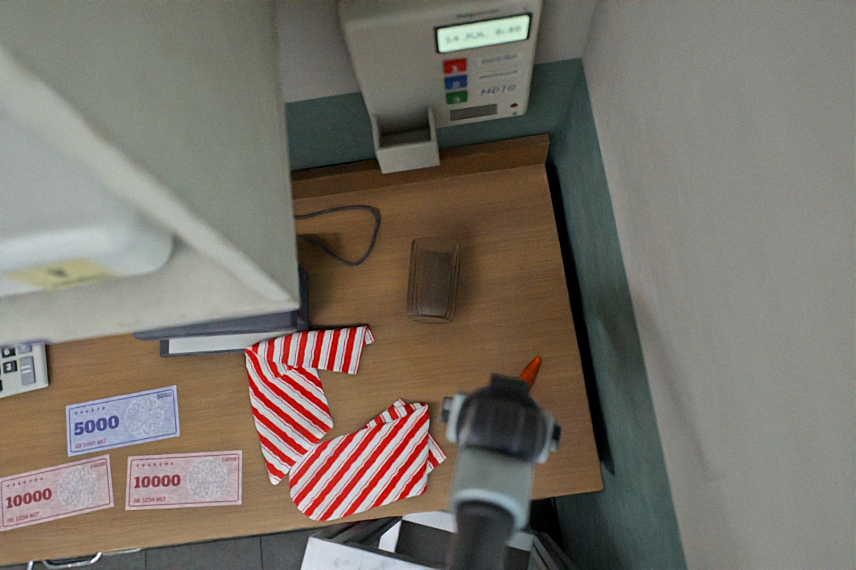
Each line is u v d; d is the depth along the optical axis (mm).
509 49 609
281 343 853
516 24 573
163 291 486
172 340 880
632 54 532
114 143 243
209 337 877
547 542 1448
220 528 832
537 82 742
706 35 389
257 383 867
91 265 441
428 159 711
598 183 708
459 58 613
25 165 429
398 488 820
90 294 490
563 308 864
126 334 903
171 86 304
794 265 326
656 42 474
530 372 832
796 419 345
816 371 319
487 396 511
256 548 1688
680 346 514
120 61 257
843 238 282
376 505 822
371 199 921
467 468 403
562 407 834
